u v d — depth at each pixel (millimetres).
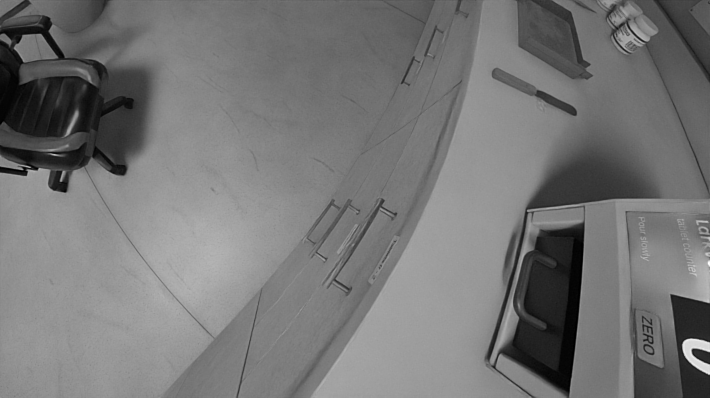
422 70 789
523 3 415
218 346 345
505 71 332
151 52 1371
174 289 571
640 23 286
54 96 714
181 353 404
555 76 312
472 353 93
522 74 324
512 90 306
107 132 1007
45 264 518
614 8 440
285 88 1249
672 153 160
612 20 383
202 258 674
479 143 256
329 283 216
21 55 1257
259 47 1427
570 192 180
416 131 462
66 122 655
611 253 71
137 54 1355
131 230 710
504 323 100
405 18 1590
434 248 176
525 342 78
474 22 447
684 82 206
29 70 748
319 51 1412
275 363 164
